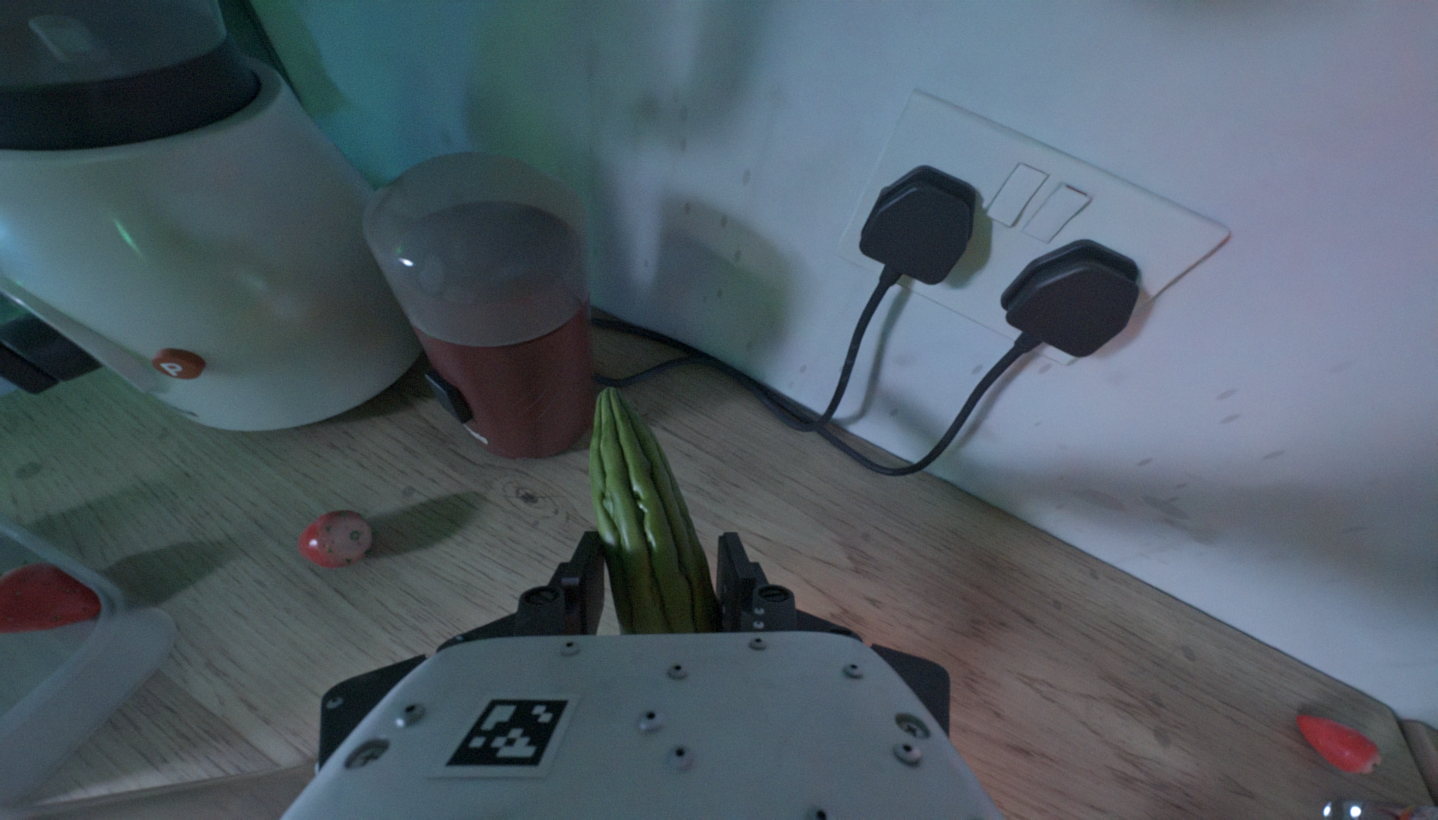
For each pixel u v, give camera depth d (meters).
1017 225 0.188
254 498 0.231
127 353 0.183
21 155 0.133
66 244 0.149
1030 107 0.164
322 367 0.230
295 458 0.248
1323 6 0.116
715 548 0.271
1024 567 0.306
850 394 0.322
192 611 0.196
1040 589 0.298
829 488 0.313
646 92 0.226
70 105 0.133
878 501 0.314
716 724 0.062
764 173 0.232
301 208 0.193
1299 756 0.261
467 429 0.263
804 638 0.090
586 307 0.218
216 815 0.160
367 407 0.277
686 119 0.228
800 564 0.276
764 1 0.177
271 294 0.192
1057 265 0.183
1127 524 0.291
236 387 0.211
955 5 0.153
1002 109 0.169
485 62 0.252
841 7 0.167
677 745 0.058
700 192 0.257
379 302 0.245
